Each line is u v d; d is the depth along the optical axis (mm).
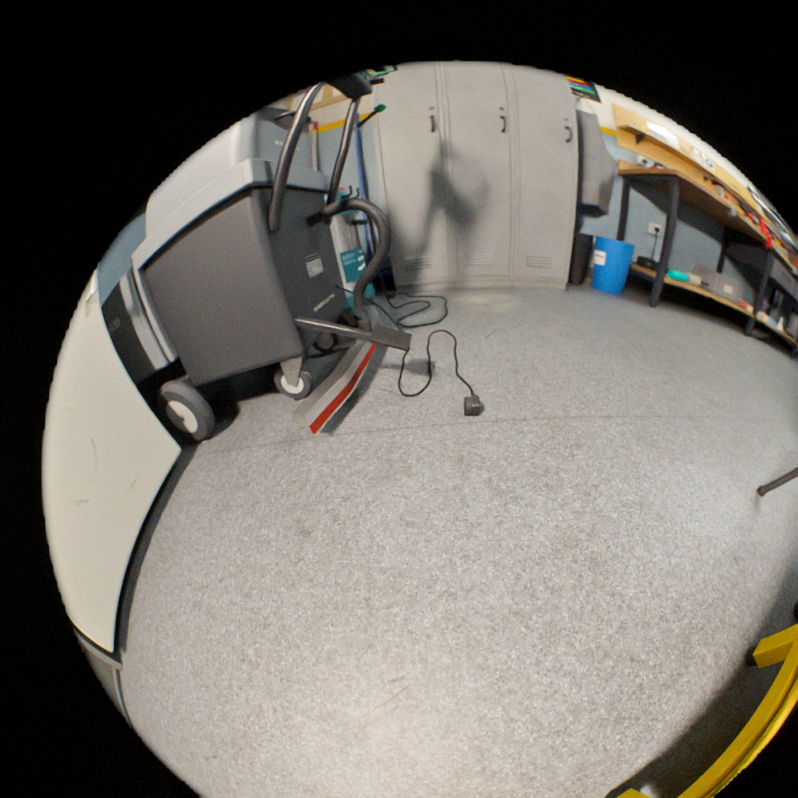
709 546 308
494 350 706
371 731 203
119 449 271
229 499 414
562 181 737
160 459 393
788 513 307
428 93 336
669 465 416
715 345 867
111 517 240
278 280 350
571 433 477
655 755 143
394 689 236
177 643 230
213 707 182
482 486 410
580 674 234
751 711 116
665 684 203
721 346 874
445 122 506
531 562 328
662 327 923
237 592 302
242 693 209
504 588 309
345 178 913
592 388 575
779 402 587
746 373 708
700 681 190
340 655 259
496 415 518
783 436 460
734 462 410
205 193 144
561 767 164
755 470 390
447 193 817
